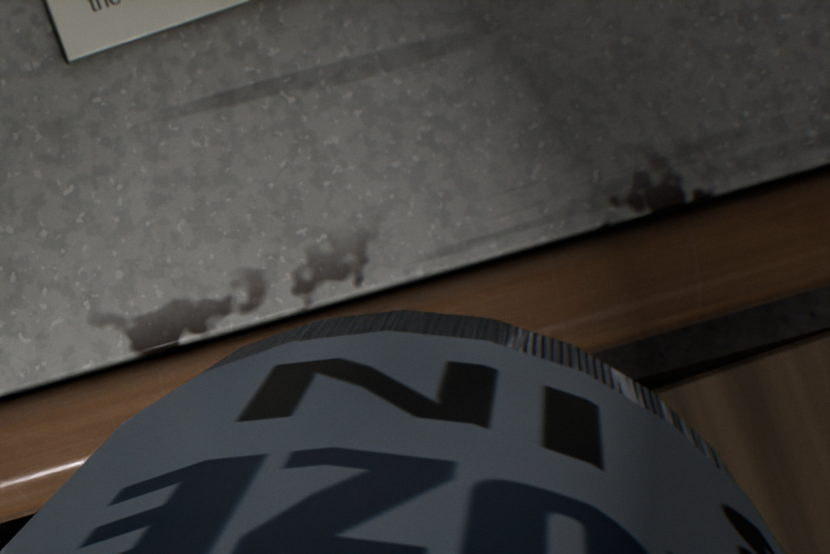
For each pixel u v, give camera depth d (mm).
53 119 300
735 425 500
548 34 308
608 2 309
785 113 311
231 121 302
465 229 305
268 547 65
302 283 302
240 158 302
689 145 309
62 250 299
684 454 95
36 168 299
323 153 303
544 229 306
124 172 300
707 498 89
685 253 307
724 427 500
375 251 303
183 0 301
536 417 87
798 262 309
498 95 307
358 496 71
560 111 307
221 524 69
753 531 92
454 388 89
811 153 311
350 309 304
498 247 305
